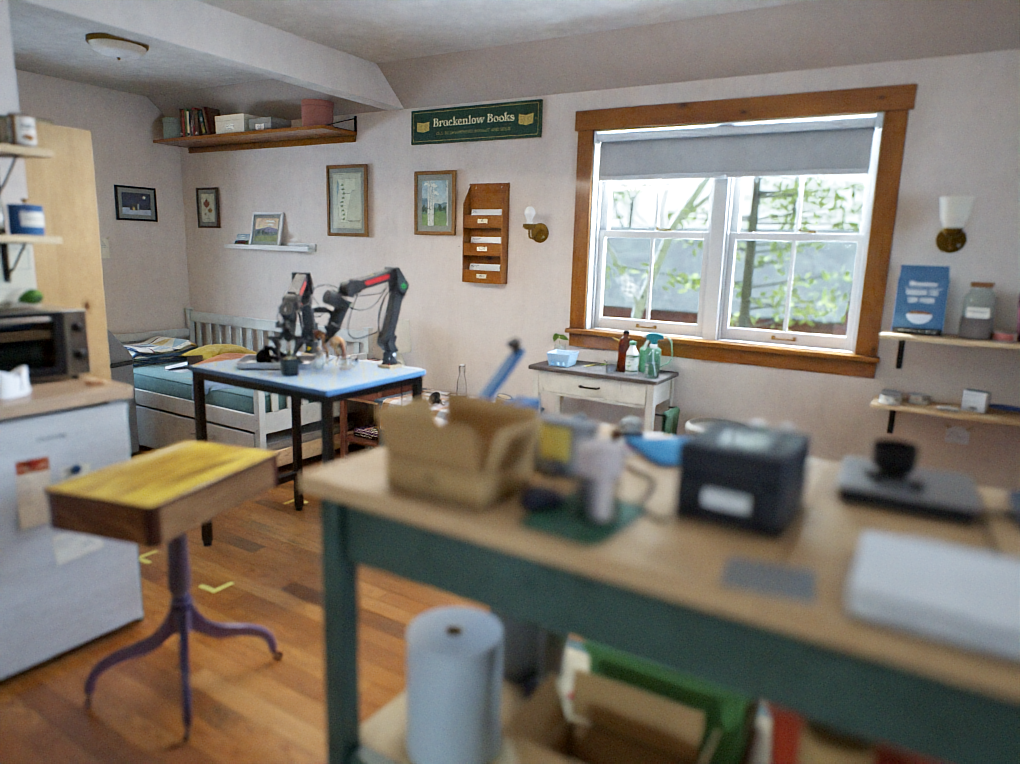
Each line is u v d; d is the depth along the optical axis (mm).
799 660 1069
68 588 2297
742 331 3507
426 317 4449
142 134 5214
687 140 3448
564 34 3399
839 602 1038
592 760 1635
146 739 1971
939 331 2886
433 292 4391
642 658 1211
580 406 3964
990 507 1461
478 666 1575
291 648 2433
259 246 5044
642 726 1565
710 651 1143
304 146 4784
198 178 5419
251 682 2239
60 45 3876
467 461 1335
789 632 1023
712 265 3492
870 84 3000
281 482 3546
